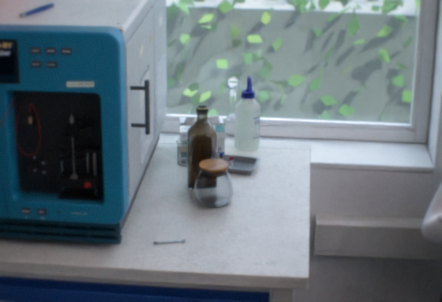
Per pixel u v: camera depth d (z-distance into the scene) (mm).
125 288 2183
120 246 2242
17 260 2164
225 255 2210
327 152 3000
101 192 2209
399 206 2960
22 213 2179
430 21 2938
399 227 2925
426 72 2999
